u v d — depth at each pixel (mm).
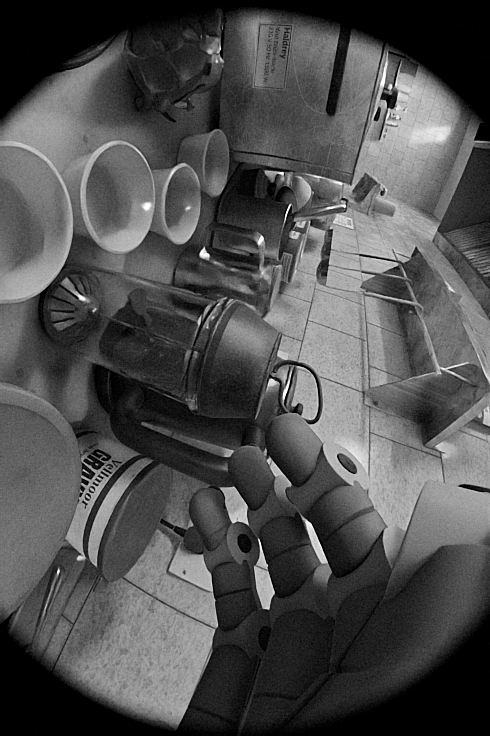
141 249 250
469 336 388
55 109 98
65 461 122
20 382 153
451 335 469
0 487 79
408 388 465
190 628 254
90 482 180
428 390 446
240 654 68
